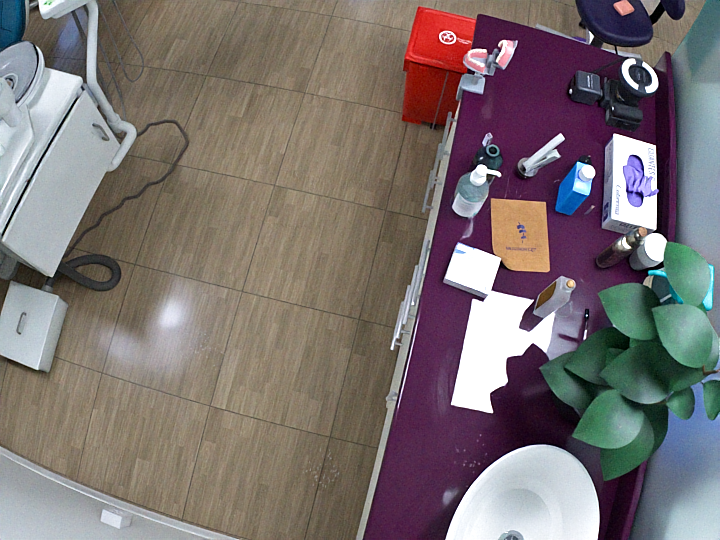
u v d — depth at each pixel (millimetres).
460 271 1414
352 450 2223
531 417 1360
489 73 1485
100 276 2377
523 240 1476
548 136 1563
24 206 1666
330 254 2430
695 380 874
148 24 2734
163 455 2191
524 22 2792
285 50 2695
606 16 2253
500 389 1377
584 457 1335
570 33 2789
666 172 1467
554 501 1270
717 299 1121
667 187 1446
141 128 2568
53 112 1655
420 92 2342
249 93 2626
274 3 2776
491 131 1560
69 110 1898
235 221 2457
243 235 2442
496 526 1267
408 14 2776
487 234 1480
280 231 2451
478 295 1434
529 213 1497
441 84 2252
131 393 2252
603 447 916
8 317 2193
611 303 1048
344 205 2489
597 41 2516
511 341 1408
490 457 1333
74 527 1462
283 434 2232
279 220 2464
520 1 2832
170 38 2709
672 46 2817
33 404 2217
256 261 2414
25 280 2360
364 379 2299
